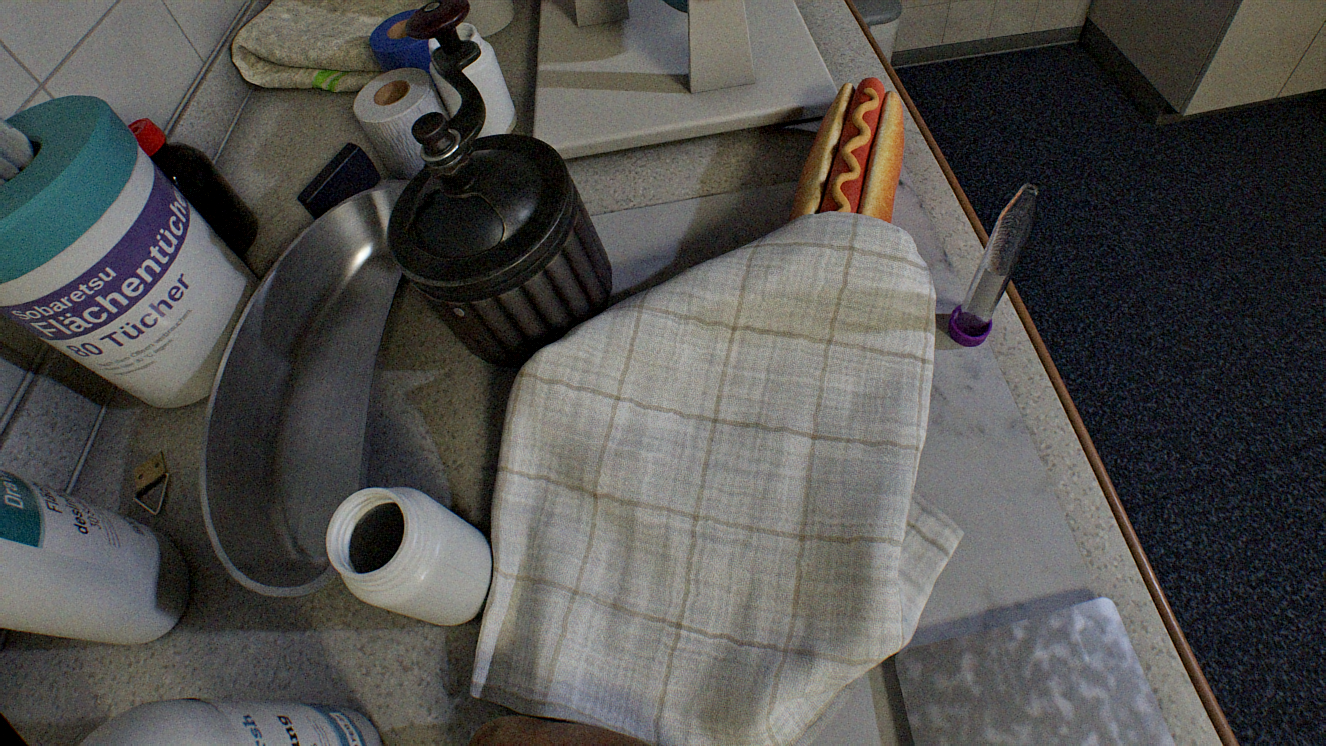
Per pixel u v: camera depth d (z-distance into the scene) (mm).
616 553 275
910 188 411
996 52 1899
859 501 264
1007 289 358
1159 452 1059
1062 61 1855
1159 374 1164
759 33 512
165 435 332
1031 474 281
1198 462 1033
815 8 569
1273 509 953
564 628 245
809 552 258
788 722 220
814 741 217
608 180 447
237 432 307
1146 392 1143
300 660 249
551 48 525
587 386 309
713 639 246
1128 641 220
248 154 507
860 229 327
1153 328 1235
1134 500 1009
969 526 269
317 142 507
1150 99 1625
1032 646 224
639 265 390
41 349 317
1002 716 209
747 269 328
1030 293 1334
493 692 237
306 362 361
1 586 188
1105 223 1435
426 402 341
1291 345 1155
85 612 218
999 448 292
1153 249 1368
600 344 310
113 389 352
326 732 197
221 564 280
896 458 278
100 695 238
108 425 337
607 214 420
